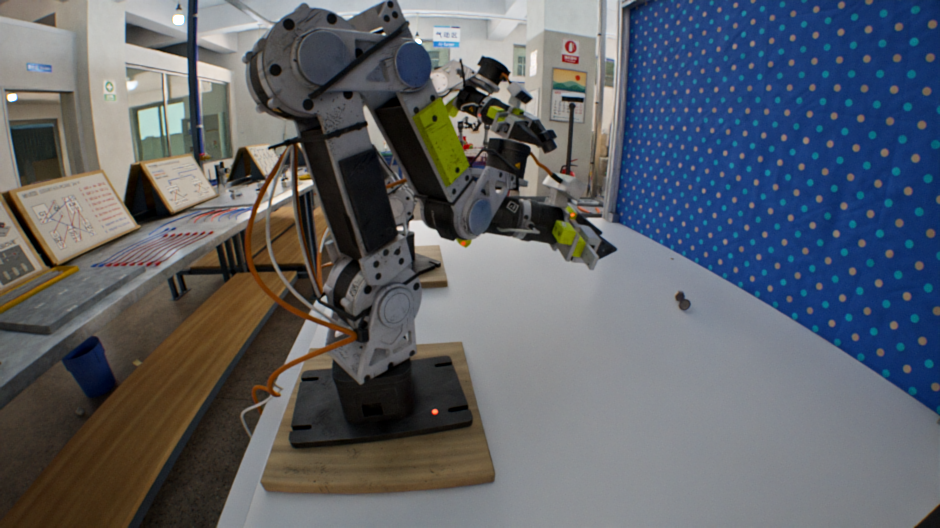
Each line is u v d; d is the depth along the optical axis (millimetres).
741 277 738
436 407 370
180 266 790
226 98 5355
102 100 2290
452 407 372
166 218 1261
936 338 272
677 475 291
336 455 302
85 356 1031
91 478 577
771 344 503
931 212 283
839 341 461
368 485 274
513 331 577
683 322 597
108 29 2117
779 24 512
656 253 984
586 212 1772
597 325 595
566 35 2848
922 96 266
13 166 1441
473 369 479
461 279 776
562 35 2844
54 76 1705
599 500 276
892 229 356
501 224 457
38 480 478
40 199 627
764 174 645
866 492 200
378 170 271
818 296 517
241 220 1195
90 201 842
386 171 708
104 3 1946
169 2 3061
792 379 406
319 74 203
